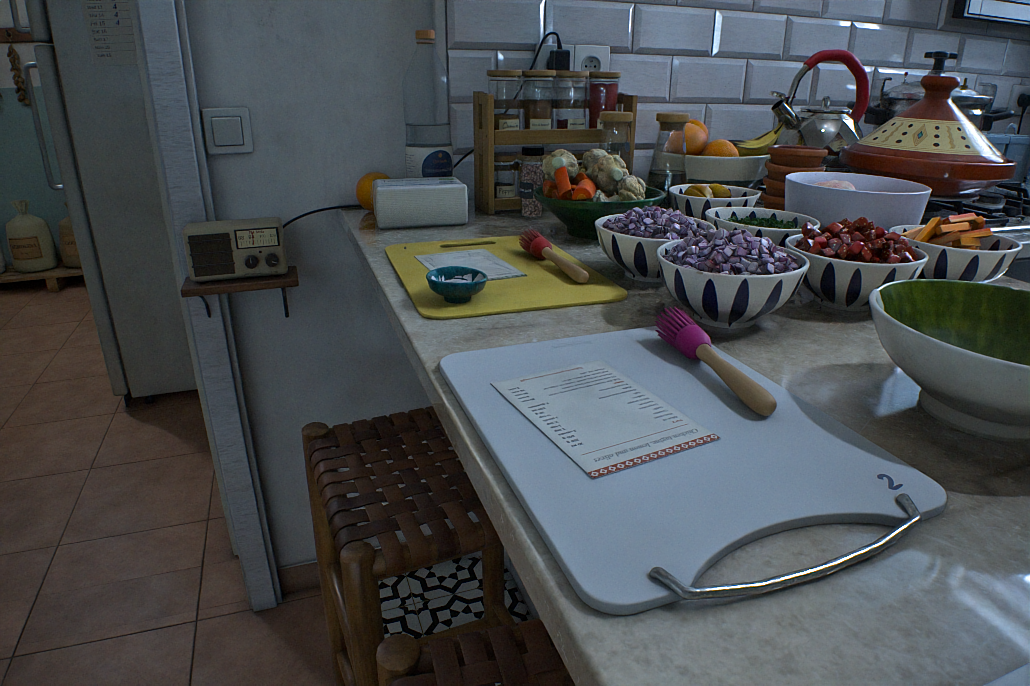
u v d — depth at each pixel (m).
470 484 0.874
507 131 1.135
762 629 0.292
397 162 1.289
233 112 1.148
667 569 0.319
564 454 0.418
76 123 2.030
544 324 0.660
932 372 0.429
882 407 0.495
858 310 0.705
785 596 0.311
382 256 0.906
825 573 0.320
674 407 0.478
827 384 0.533
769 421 0.458
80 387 2.608
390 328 1.415
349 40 1.176
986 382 0.399
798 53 1.467
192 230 1.099
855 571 0.326
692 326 0.556
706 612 0.302
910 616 0.297
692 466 0.405
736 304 0.608
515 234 1.037
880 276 0.650
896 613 0.299
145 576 1.609
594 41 1.298
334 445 0.959
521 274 0.806
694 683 0.265
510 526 0.367
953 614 0.297
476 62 1.235
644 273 0.786
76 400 2.500
